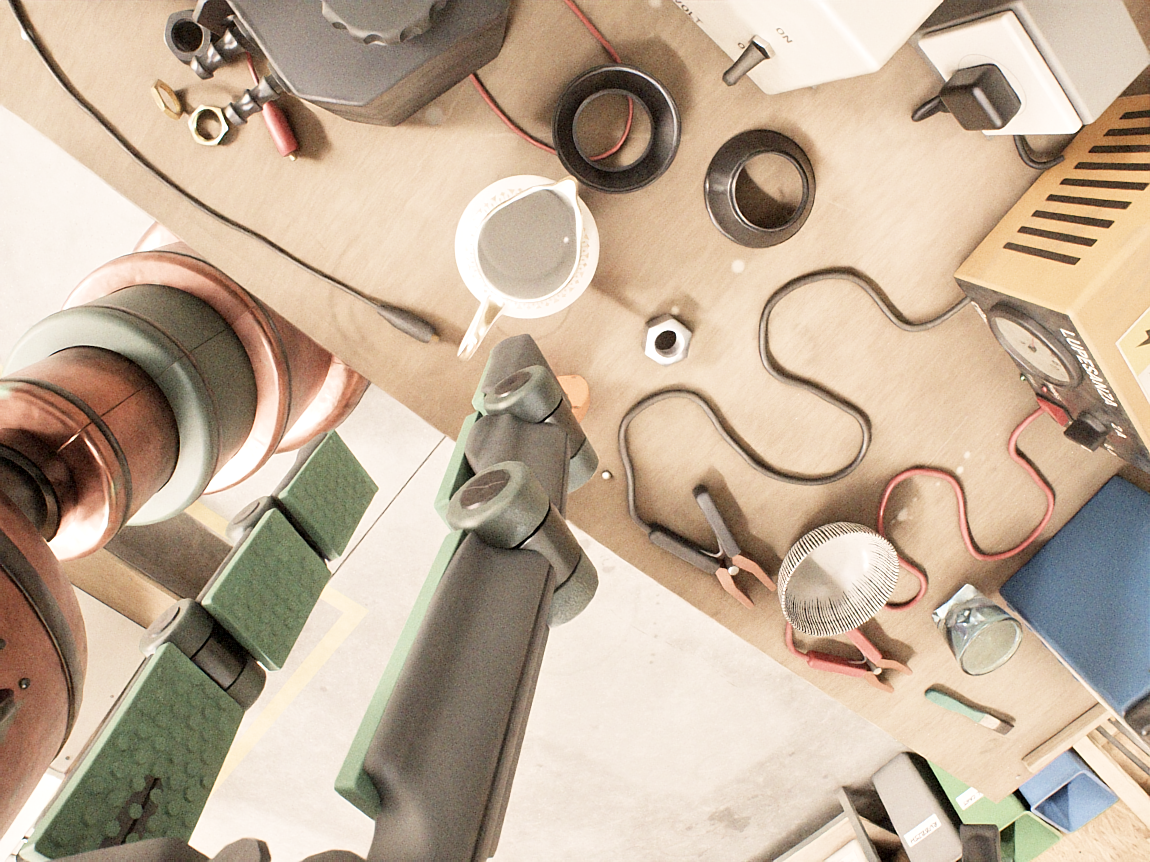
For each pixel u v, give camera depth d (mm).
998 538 565
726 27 339
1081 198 371
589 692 1777
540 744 1846
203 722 116
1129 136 365
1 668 332
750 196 422
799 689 1869
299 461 175
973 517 551
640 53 380
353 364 440
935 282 459
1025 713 685
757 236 420
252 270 407
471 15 263
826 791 2113
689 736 1897
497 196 322
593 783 1944
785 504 521
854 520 535
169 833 97
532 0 361
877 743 2035
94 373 621
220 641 128
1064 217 375
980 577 582
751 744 1948
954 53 345
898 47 257
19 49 336
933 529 550
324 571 162
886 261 449
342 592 1567
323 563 163
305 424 1179
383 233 408
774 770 2020
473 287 340
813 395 485
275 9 247
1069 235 363
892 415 499
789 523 529
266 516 152
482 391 147
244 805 1867
